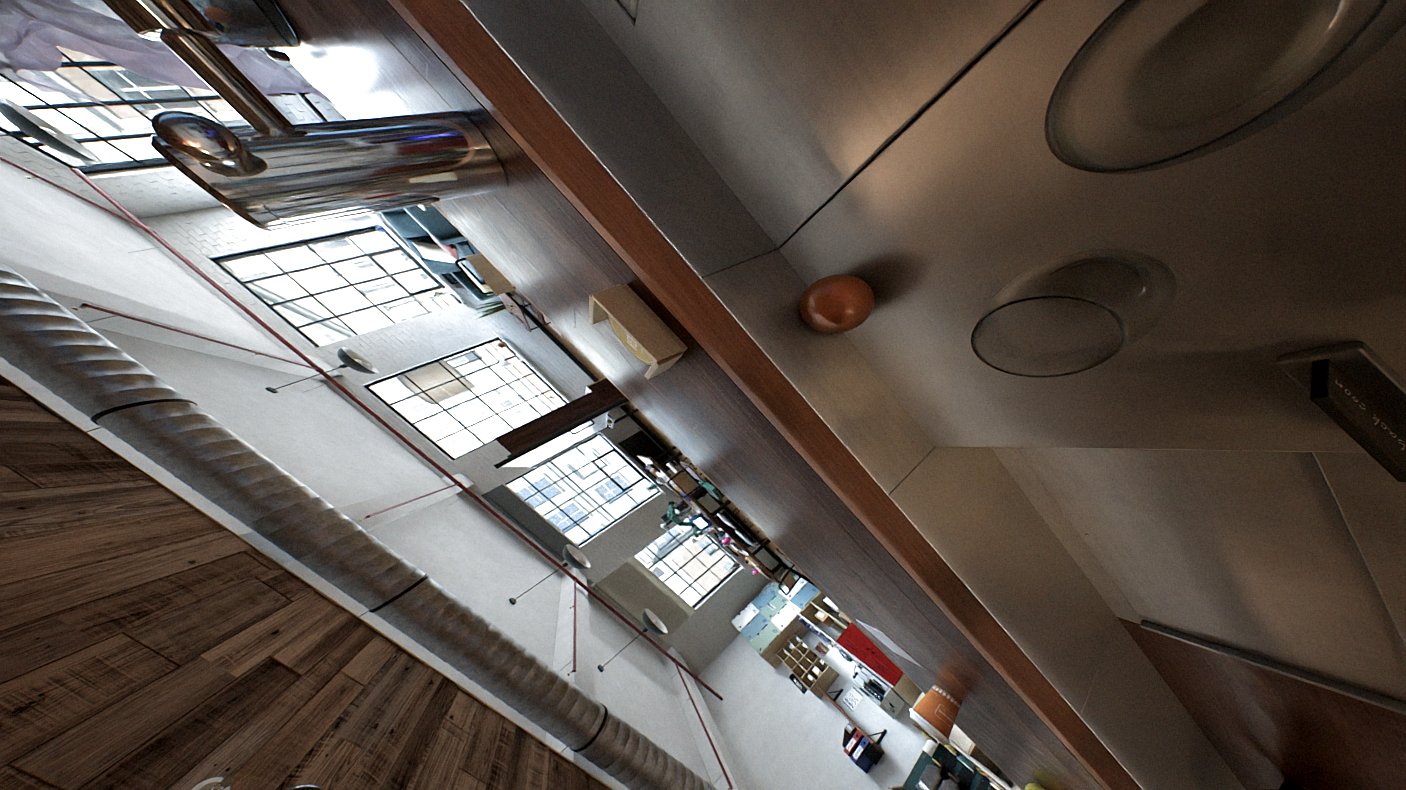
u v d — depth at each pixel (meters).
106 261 3.416
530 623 3.863
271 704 1.023
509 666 2.220
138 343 2.831
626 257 0.305
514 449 4.165
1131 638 0.610
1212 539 0.392
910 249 0.301
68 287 2.396
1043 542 0.538
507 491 5.697
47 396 1.956
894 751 4.099
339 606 1.453
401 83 0.358
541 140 0.280
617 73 0.343
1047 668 0.496
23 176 3.533
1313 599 0.367
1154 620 0.541
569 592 5.042
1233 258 0.191
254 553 1.359
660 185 0.345
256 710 0.988
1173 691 0.643
